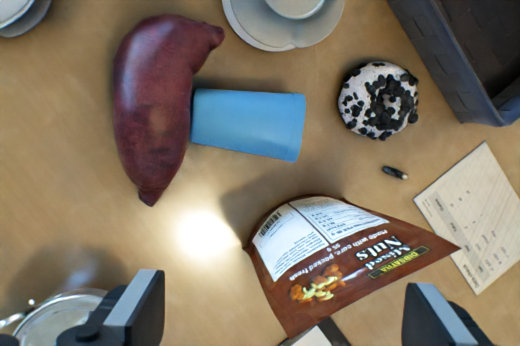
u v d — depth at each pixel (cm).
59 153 47.3
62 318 41.5
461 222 57.9
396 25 52.9
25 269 48.2
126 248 50.0
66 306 41.6
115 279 50.2
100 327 11.4
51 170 47.4
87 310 42.0
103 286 50.1
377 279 36.0
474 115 52.2
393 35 52.9
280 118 45.3
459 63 48.1
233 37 49.3
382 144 54.5
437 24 46.9
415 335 14.2
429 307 13.3
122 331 11.8
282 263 42.5
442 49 49.2
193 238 51.4
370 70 50.1
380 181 55.1
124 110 41.3
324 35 44.5
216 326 53.4
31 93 46.0
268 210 52.7
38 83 46.0
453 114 55.9
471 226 58.3
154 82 41.1
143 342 13.0
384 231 41.2
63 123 47.0
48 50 45.8
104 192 48.7
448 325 12.4
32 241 47.9
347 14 51.5
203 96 45.2
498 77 56.1
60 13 45.5
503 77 56.3
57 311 41.5
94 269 49.6
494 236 59.2
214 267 52.3
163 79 41.4
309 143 52.6
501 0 54.8
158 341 14.9
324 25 44.2
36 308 42.6
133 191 49.3
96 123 47.6
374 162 54.6
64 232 48.5
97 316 12.9
